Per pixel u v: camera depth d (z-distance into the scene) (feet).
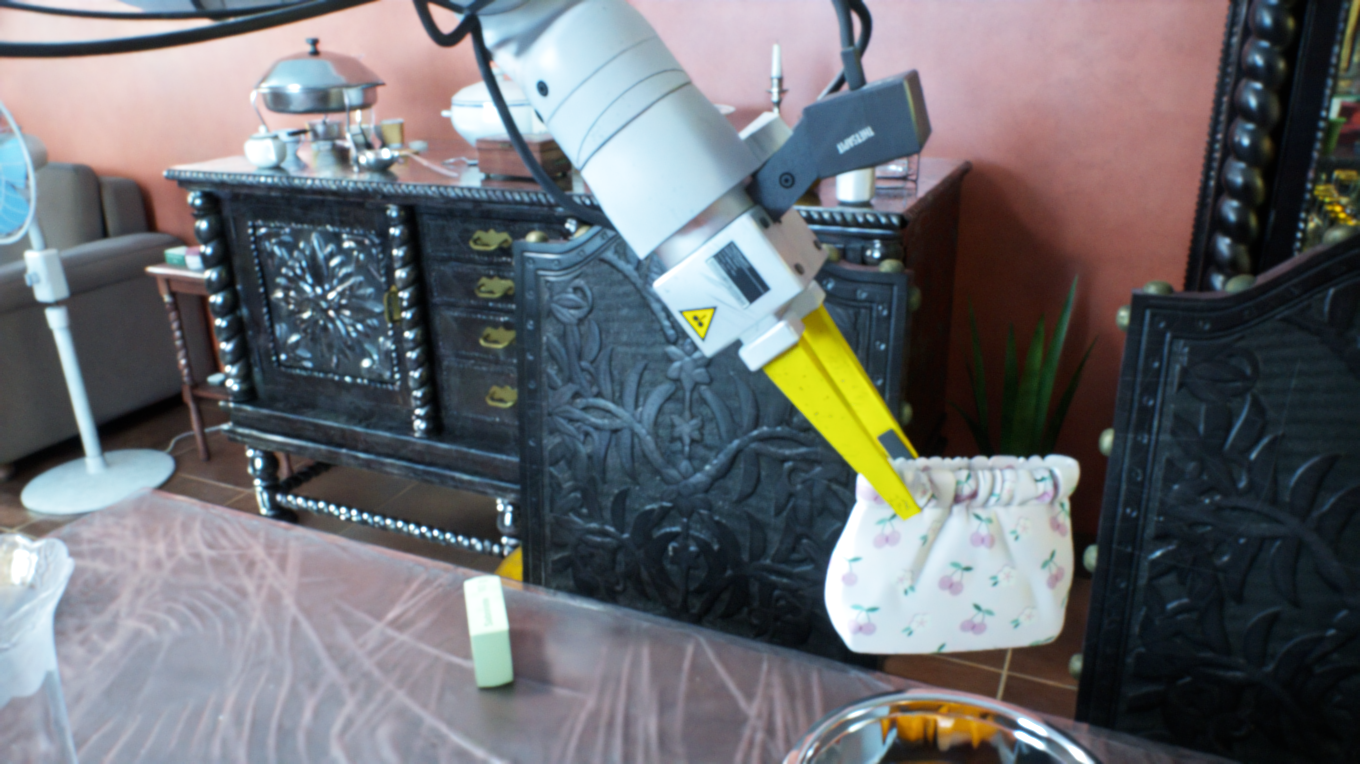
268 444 8.150
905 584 1.643
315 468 8.940
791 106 7.668
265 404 8.165
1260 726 2.831
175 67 10.293
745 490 3.331
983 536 1.656
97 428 10.858
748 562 3.394
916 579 1.646
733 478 3.339
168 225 11.151
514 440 7.255
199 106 10.334
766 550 3.353
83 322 9.940
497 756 2.367
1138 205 6.863
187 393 9.680
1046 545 1.698
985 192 7.268
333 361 7.770
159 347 10.762
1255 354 2.616
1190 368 2.688
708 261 1.483
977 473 1.636
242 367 8.156
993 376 7.704
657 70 1.472
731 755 2.351
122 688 2.643
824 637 3.345
